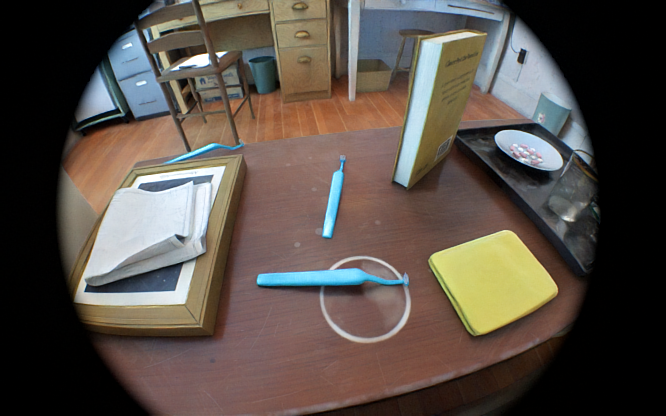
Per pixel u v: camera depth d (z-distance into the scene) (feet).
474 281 0.782
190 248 0.833
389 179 1.239
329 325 0.753
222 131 5.051
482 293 0.748
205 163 1.246
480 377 1.875
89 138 5.489
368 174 1.273
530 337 0.677
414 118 0.944
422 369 0.651
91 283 0.750
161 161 1.444
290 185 1.232
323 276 0.818
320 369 0.665
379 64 6.772
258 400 0.609
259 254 0.947
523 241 0.940
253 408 0.594
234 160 1.252
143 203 1.016
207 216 0.978
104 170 4.311
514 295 0.733
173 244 0.800
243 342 0.720
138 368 0.648
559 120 3.990
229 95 6.189
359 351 0.696
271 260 0.927
